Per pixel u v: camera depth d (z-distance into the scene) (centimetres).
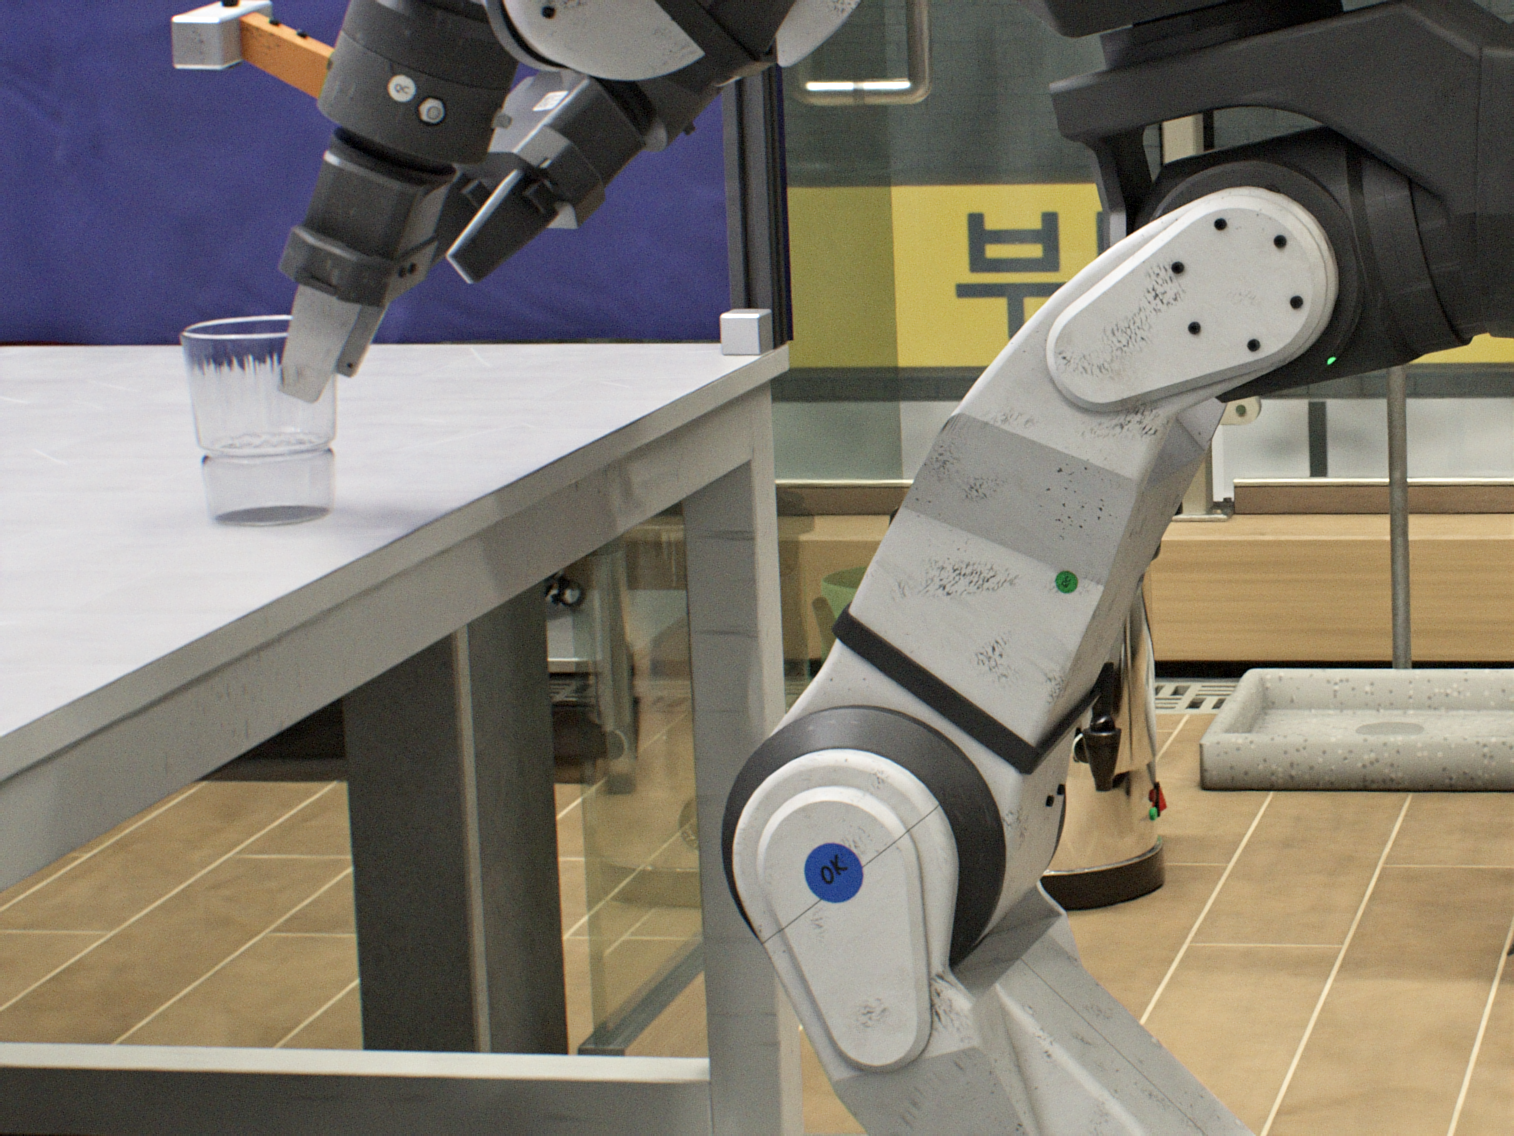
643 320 291.7
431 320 292.8
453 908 325.4
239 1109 296.0
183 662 190.7
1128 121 203.1
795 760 209.7
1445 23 200.4
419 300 292.5
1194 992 388.7
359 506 226.4
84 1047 301.8
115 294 294.8
